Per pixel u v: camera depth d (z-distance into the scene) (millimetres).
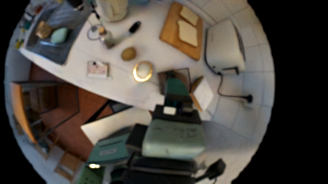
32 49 188
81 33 247
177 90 98
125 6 201
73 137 1085
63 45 240
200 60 308
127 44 271
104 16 220
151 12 276
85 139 1118
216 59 238
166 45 287
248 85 146
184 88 104
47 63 227
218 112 314
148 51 280
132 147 68
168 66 290
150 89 285
